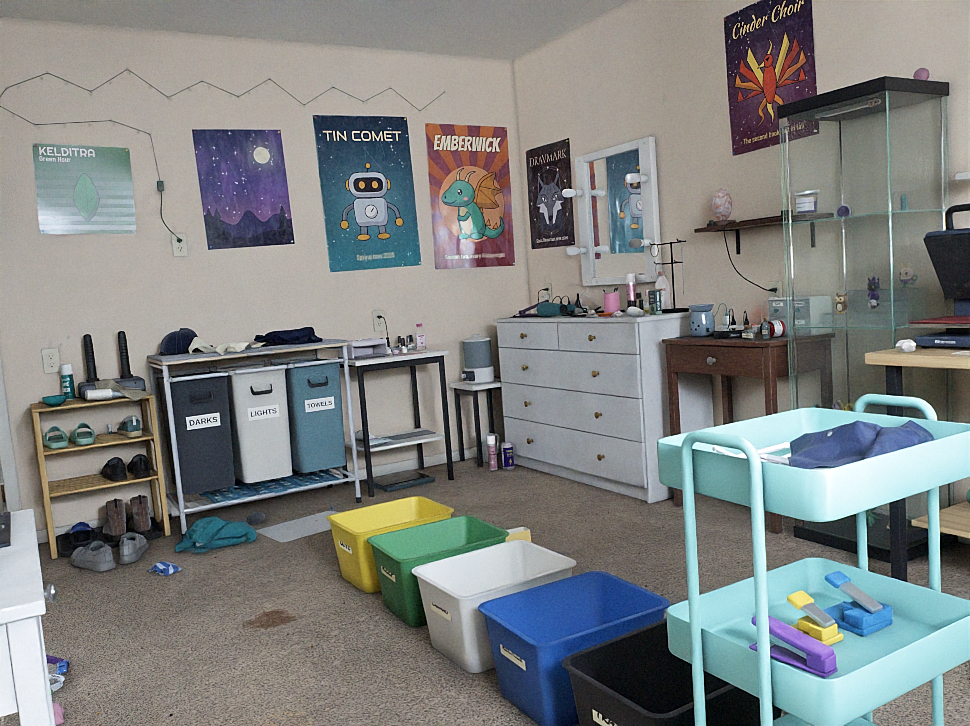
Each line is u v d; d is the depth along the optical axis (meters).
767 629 1.195
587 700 1.713
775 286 3.536
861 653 1.355
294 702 2.157
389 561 2.616
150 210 4.058
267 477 3.976
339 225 4.556
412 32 4.383
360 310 4.645
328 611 2.762
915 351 2.468
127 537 3.578
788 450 1.551
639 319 3.654
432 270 4.863
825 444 1.396
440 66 4.825
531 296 5.200
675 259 4.050
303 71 4.413
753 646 1.393
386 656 2.387
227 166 4.234
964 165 2.797
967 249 2.469
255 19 3.994
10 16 3.708
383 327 4.715
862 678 1.167
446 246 4.902
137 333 4.055
